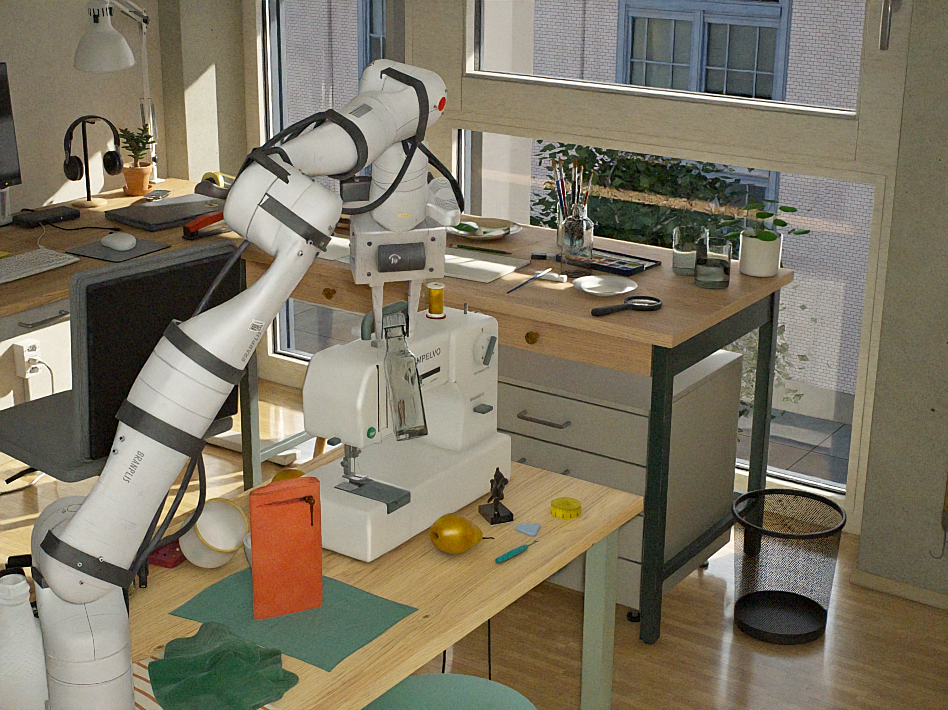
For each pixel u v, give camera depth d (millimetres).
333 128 1700
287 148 1641
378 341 2280
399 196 1910
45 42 4326
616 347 3348
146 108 4606
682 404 3504
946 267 3471
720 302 3460
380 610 2109
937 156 3417
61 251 3903
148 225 4103
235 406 3530
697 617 3636
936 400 3567
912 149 3445
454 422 2426
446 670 3394
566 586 3630
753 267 3653
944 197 3432
